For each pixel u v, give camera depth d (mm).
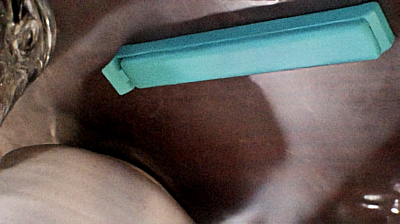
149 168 350
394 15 222
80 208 300
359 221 308
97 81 315
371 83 247
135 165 352
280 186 314
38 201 302
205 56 257
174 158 334
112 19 281
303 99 268
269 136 292
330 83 256
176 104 303
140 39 282
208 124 304
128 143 342
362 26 218
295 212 324
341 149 279
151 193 316
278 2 239
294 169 301
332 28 224
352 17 222
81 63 311
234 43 248
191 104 299
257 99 279
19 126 374
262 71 250
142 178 321
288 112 277
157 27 273
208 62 259
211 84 284
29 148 331
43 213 298
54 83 331
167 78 275
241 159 312
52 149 324
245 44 245
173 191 356
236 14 251
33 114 359
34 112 358
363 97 254
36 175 312
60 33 301
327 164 289
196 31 265
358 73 246
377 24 221
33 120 364
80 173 311
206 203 351
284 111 277
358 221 309
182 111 305
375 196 291
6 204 305
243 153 308
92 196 304
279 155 299
